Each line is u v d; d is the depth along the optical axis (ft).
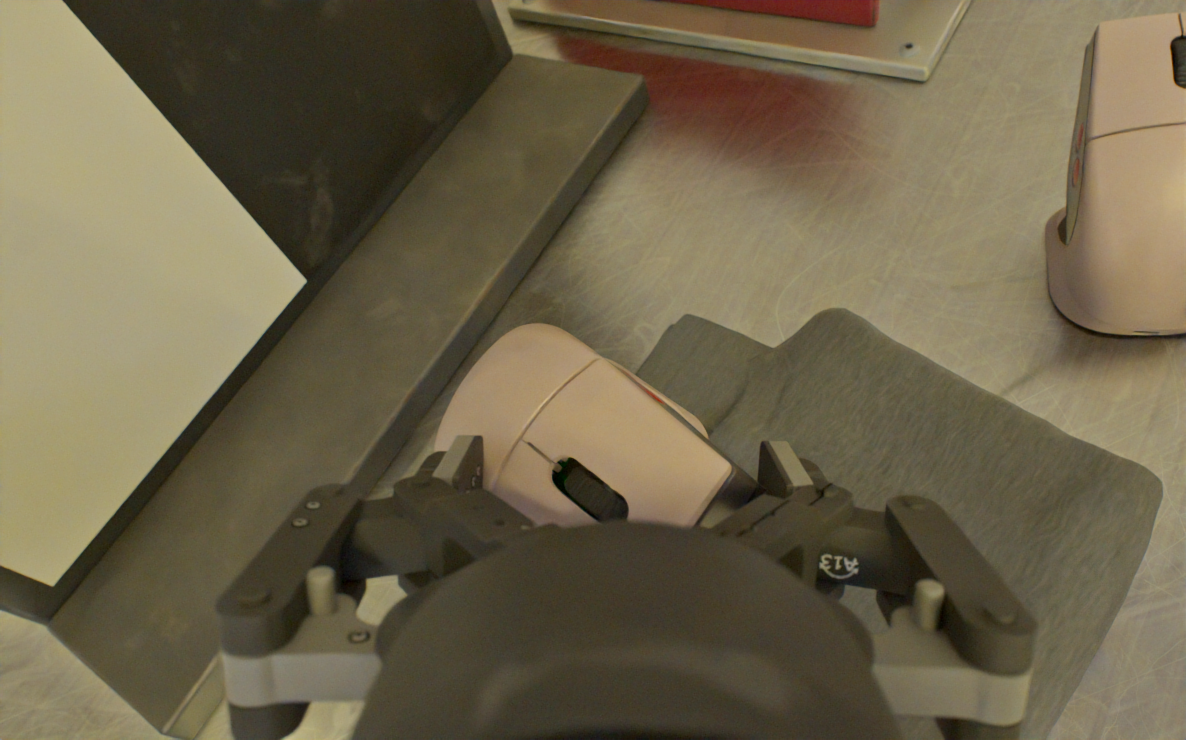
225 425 1.412
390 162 1.550
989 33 1.518
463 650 0.287
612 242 1.490
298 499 1.288
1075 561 0.935
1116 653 0.947
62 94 1.058
